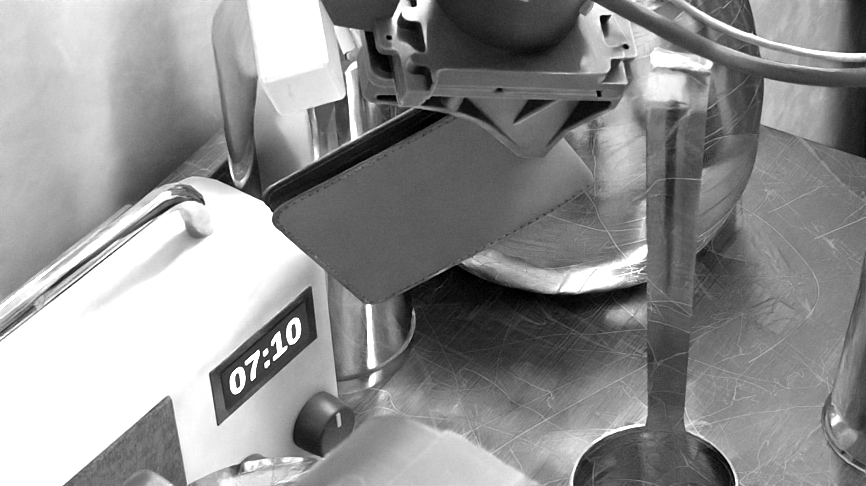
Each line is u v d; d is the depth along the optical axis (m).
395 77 0.773
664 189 0.880
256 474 0.876
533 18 0.759
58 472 0.841
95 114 1.029
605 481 0.976
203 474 0.922
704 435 1.034
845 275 1.115
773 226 1.148
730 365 1.069
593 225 1.046
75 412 0.852
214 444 0.920
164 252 0.919
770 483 1.008
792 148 1.198
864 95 2.049
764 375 1.063
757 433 1.033
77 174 1.032
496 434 1.041
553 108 0.846
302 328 0.941
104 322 0.887
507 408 1.054
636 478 0.983
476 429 1.045
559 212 1.041
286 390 0.952
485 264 1.086
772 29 1.778
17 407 0.852
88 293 0.902
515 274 1.083
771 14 1.764
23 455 0.835
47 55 0.984
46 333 0.884
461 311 1.110
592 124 1.016
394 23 0.774
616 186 1.033
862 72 0.770
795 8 1.808
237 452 0.938
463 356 1.084
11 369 0.869
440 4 0.776
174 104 1.082
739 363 1.070
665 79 0.852
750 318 1.094
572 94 0.802
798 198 1.164
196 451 0.911
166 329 0.885
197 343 0.888
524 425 1.045
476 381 1.070
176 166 1.101
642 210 1.046
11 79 0.967
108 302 0.897
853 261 1.123
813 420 1.038
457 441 0.473
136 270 0.911
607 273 1.075
